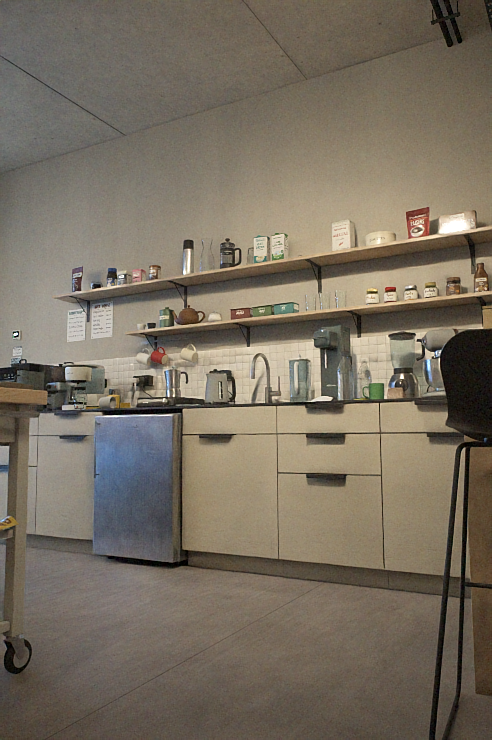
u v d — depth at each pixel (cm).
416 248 345.2
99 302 468.4
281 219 398.5
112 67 383.6
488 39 344.7
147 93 413.0
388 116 369.3
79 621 245.9
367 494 295.9
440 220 334.3
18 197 523.6
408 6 330.5
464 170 344.7
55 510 392.8
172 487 342.3
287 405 322.7
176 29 348.1
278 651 210.3
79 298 463.6
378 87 374.0
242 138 418.6
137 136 464.7
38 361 494.6
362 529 295.6
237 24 344.2
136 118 445.4
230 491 332.4
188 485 345.7
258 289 402.1
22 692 178.0
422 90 360.5
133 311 451.5
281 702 170.2
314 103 394.3
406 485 287.3
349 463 301.6
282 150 402.6
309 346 380.2
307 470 311.9
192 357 410.8
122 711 165.3
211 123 432.3
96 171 482.1
